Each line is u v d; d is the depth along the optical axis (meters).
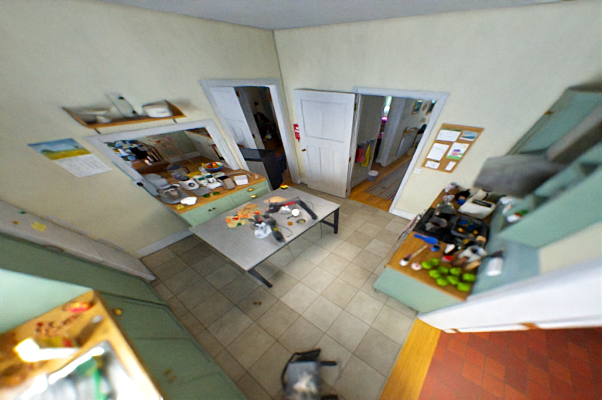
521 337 1.758
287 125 2.957
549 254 0.862
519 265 0.995
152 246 2.429
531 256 0.958
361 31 1.690
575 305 0.746
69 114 1.399
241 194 2.412
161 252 2.489
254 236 1.816
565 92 1.240
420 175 2.436
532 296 0.835
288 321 1.835
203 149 4.768
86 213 1.789
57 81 1.298
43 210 1.578
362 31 1.686
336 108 2.306
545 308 0.846
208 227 1.907
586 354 1.659
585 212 0.737
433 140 2.040
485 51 1.392
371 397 1.418
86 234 1.877
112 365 0.922
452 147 1.980
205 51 1.776
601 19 1.078
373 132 3.264
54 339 0.934
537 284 0.787
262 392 1.430
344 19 1.595
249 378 1.493
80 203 1.721
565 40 1.187
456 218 1.913
